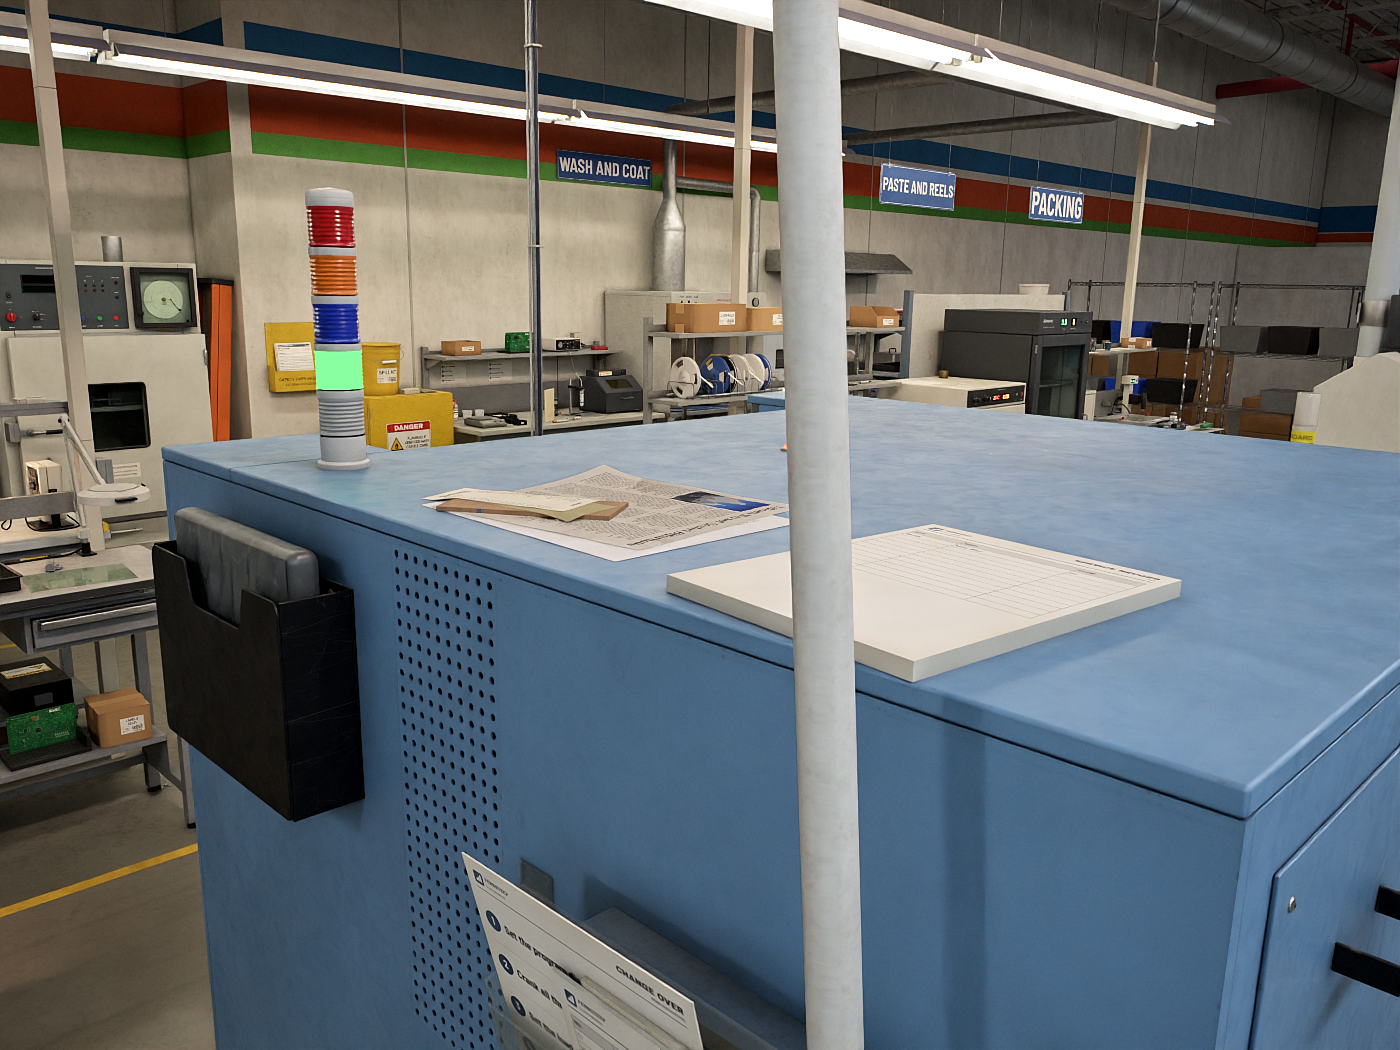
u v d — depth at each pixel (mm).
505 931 727
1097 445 1476
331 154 6608
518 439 1443
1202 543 919
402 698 994
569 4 7614
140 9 6341
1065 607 688
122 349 5747
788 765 662
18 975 2940
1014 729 548
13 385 5434
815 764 453
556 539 892
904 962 620
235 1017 1445
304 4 6350
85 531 3698
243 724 1075
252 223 6350
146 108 6447
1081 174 13007
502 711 879
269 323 6512
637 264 8436
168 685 1216
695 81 8539
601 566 814
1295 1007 581
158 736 3735
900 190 5816
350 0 6535
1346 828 594
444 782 962
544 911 669
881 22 3979
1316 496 1137
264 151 6328
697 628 702
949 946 596
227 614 1113
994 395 5666
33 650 3312
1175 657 635
